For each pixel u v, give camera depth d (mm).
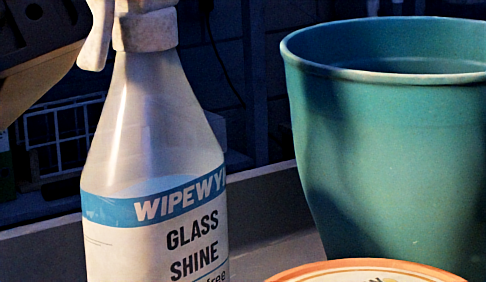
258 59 2753
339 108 686
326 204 729
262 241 867
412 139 667
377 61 818
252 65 2752
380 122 671
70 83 3121
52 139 3036
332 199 720
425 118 659
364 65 817
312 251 849
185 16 3213
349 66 814
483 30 782
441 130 661
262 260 842
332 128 697
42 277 793
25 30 229
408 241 701
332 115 692
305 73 703
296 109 731
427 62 812
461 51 798
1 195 2685
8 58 227
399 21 810
